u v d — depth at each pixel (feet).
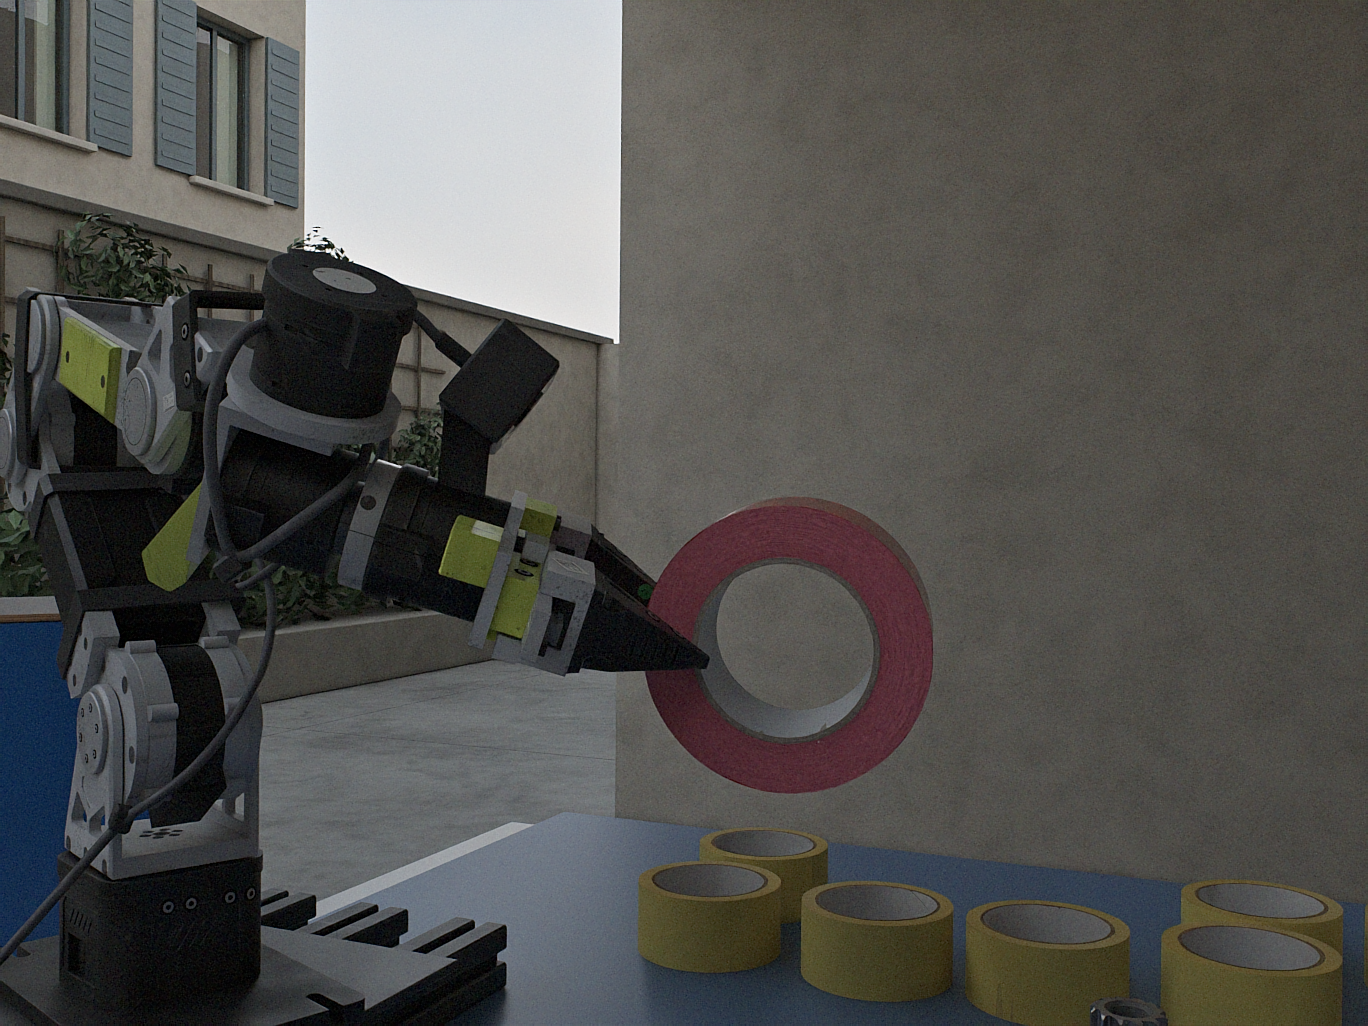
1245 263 12.462
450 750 19.580
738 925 2.905
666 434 14.907
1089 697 13.058
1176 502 12.721
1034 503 13.264
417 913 3.297
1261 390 12.412
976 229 13.484
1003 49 13.363
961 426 13.557
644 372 15.015
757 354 14.458
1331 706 12.187
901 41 13.789
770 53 14.378
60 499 2.436
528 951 3.024
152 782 2.158
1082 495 13.075
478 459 1.930
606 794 16.699
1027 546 13.294
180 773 2.144
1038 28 13.222
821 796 14.188
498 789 16.933
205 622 2.397
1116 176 12.928
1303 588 12.276
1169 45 12.724
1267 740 12.407
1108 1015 2.016
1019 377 13.317
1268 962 2.717
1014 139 13.324
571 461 39.056
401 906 3.353
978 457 13.488
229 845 2.283
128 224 23.669
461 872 3.667
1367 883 12.075
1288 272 12.313
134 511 2.514
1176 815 12.737
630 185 15.073
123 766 2.172
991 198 13.420
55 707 8.270
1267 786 12.410
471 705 23.971
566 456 38.776
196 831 2.347
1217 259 12.561
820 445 14.171
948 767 13.630
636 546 15.068
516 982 2.828
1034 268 13.251
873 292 13.925
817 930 2.809
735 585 14.578
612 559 2.091
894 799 13.863
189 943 2.230
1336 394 12.156
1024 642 13.311
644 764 15.042
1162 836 12.789
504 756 19.153
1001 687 13.407
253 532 1.815
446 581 1.877
